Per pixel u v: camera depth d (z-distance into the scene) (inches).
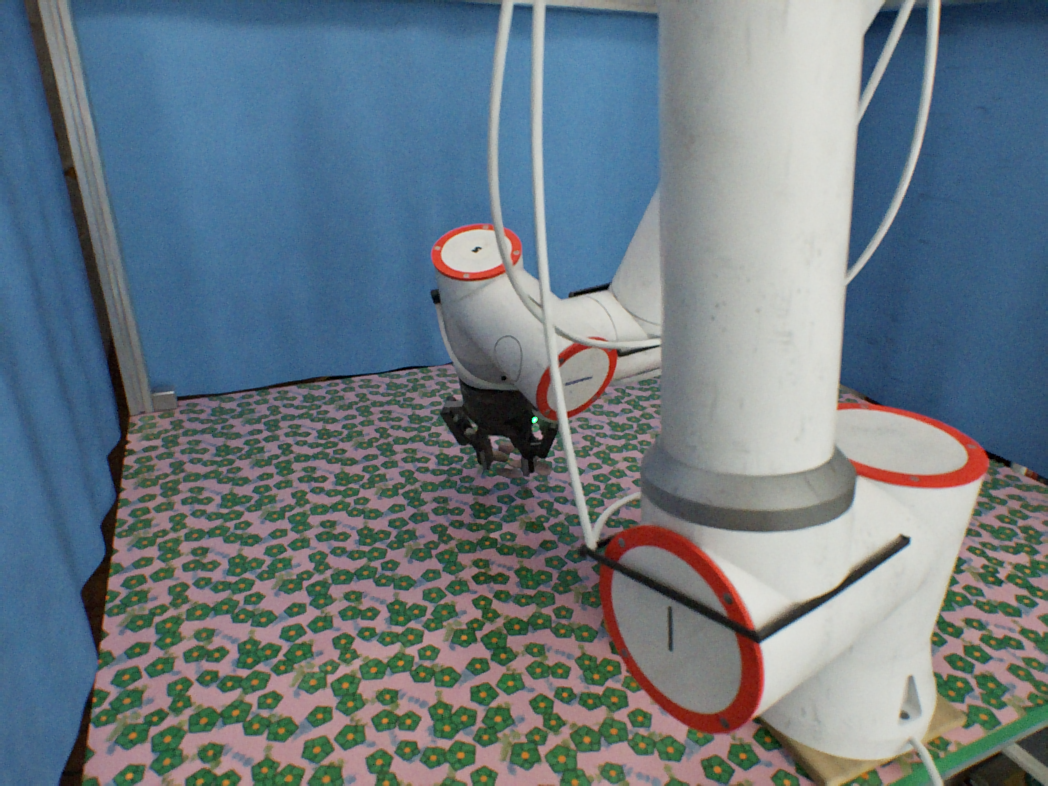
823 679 19.11
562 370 21.29
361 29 37.34
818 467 13.89
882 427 19.15
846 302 43.50
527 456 31.39
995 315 35.41
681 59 12.37
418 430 37.60
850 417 19.69
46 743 17.98
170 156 35.86
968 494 16.90
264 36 35.81
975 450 18.03
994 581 27.03
